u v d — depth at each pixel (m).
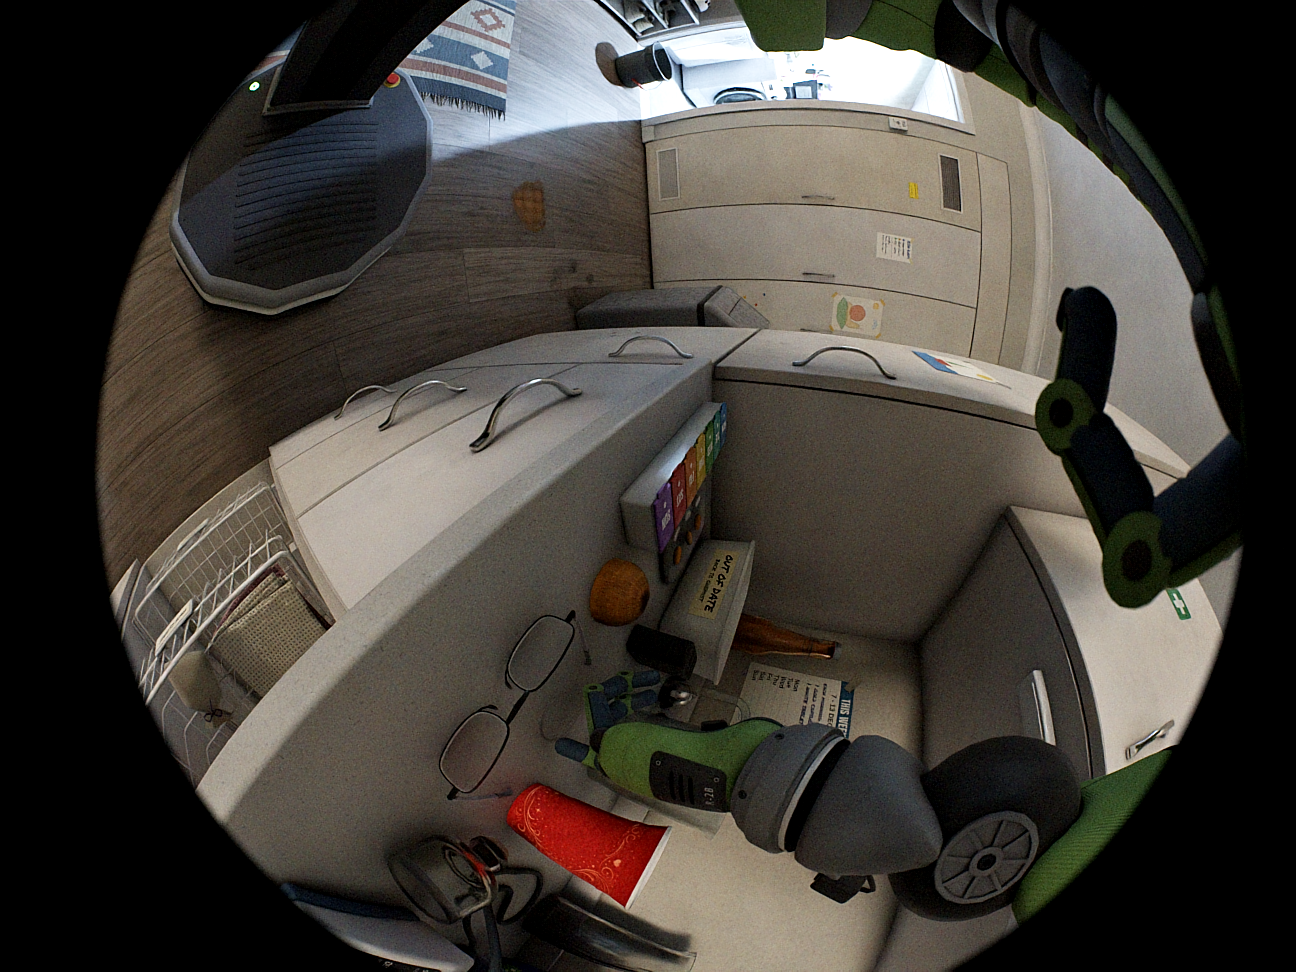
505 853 0.093
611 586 0.231
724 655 0.457
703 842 0.286
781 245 1.620
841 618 0.579
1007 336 1.264
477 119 0.612
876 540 0.472
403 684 0.092
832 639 0.590
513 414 0.318
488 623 0.141
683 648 0.294
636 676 0.240
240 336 0.274
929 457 0.379
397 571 0.113
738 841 0.282
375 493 0.194
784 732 0.111
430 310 0.774
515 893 0.120
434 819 0.085
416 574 0.113
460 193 0.711
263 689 0.139
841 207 1.370
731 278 1.831
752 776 0.094
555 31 0.586
